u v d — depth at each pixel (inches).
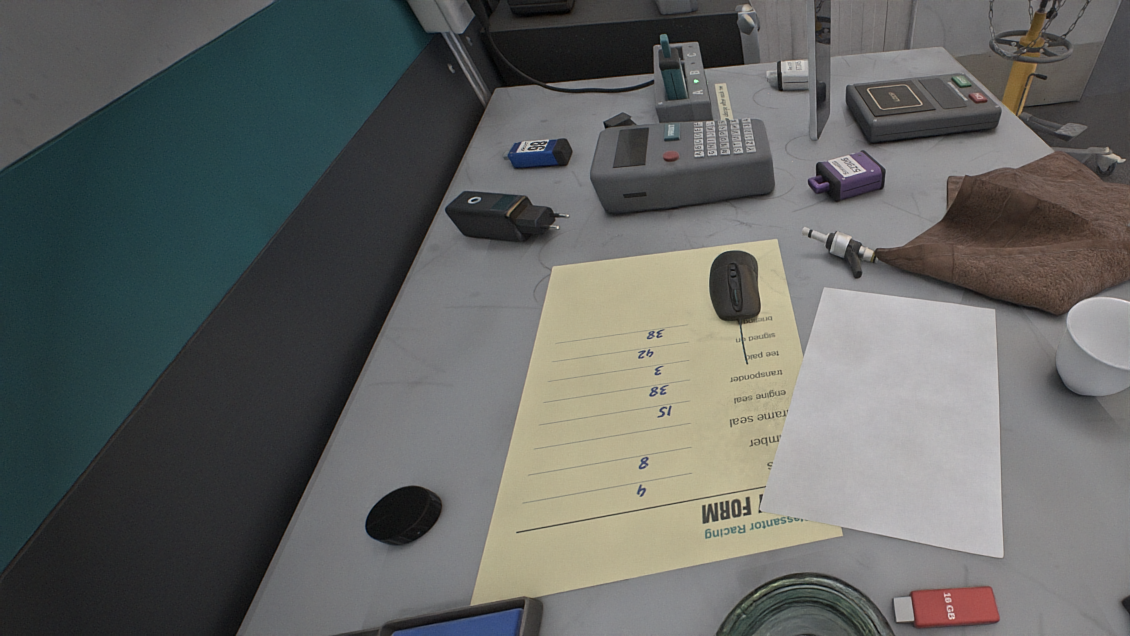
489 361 13.26
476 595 9.46
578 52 25.86
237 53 11.63
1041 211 14.87
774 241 16.52
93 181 8.52
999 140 21.00
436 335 13.89
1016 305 14.54
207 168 10.45
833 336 13.71
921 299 14.72
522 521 10.40
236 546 9.61
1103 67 117.30
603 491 10.82
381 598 9.46
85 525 7.61
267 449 10.55
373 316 14.23
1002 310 14.41
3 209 7.40
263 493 10.30
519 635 8.48
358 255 14.11
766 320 14.18
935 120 20.38
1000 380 12.76
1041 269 14.02
